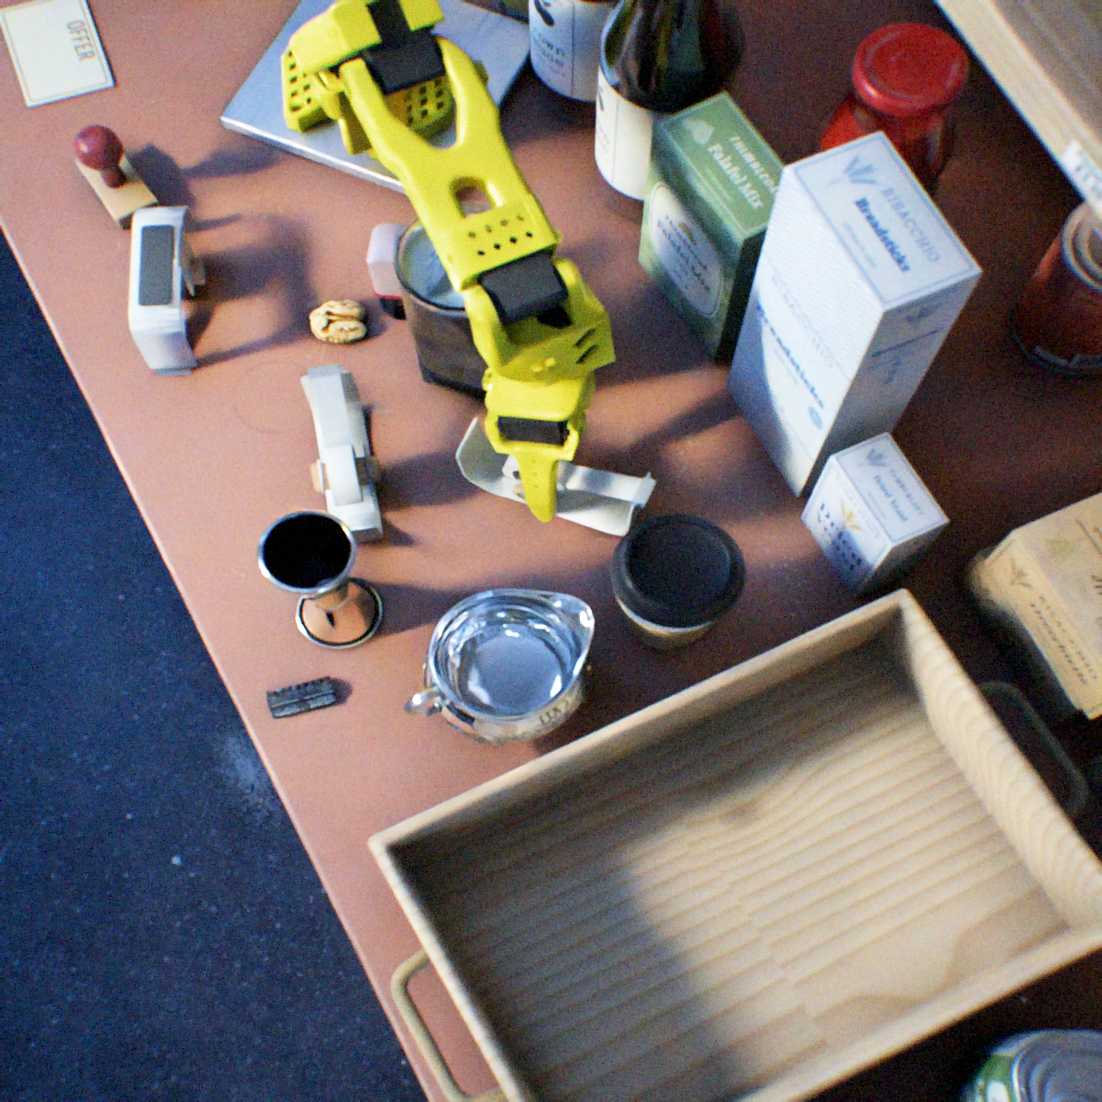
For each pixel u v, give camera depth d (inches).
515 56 39.83
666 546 31.58
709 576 31.43
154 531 36.18
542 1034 32.17
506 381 32.51
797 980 32.50
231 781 71.88
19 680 73.51
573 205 38.95
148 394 37.31
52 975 69.09
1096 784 33.69
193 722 72.80
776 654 31.69
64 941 69.57
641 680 34.94
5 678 73.54
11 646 74.06
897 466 32.19
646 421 37.01
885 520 31.80
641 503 34.13
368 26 29.62
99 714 72.95
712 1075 31.89
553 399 32.13
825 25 40.68
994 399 37.15
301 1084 67.53
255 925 69.75
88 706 73.08
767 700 34.46
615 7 33.01
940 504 36.29
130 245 38.64
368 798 34.10
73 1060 67.91
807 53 40.39
